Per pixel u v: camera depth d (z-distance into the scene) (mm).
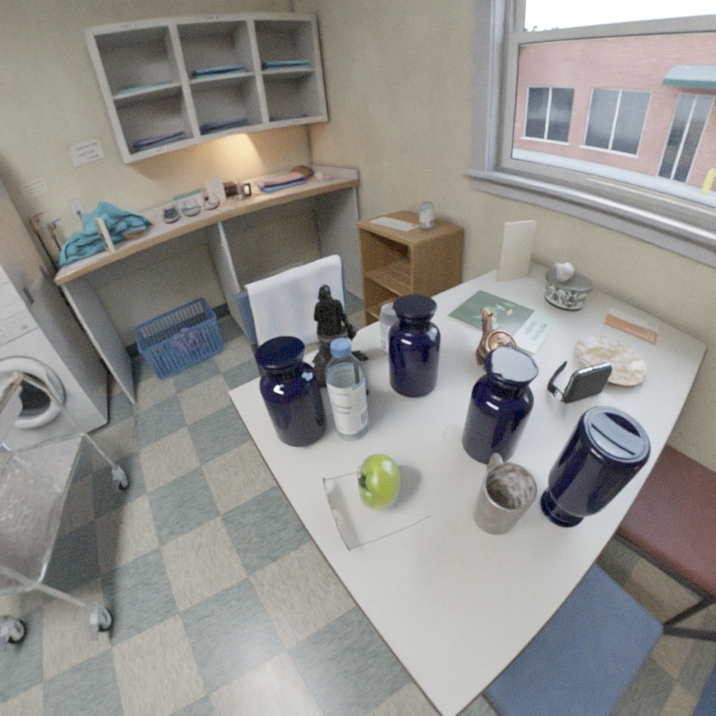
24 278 1235
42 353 1316
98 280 1808
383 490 477
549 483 444
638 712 598
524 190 1101
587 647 480
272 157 2102
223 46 1512
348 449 624
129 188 1683
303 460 612
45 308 1391
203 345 2061
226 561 1125
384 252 1752
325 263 1070
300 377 560
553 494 430
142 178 1698
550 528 458
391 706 732
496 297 993
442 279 1529
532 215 1137
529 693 441
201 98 1627
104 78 1109
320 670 826
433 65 1121
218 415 1730
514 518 418
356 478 574
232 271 1830
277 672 822
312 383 568
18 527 833
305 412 576
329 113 1842
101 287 1871
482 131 1109
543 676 458
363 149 1764
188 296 2289
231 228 2184
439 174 1421
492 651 338
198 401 1824
